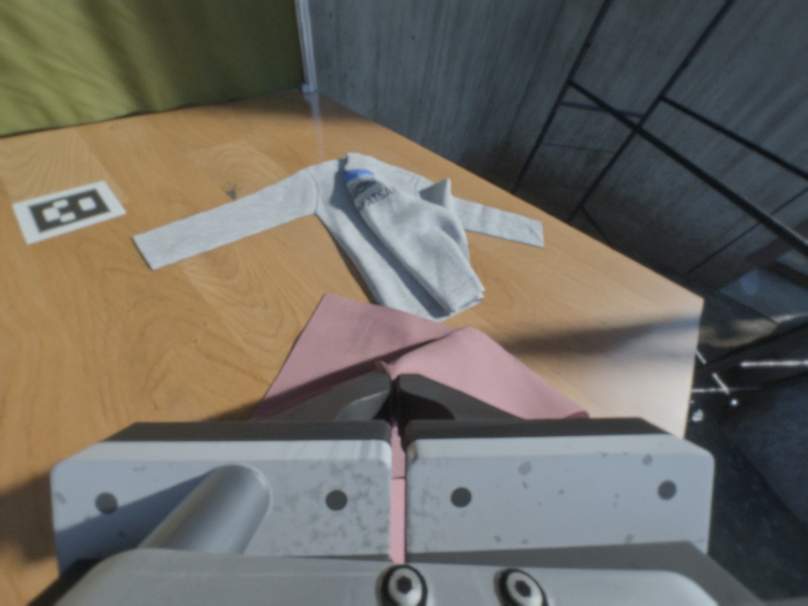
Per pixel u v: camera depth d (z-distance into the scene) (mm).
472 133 1573
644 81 1388
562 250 388
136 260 281
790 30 1047
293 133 504
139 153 402
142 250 288
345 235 336
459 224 367
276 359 236
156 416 198
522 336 286
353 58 788
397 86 968
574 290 340
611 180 1708
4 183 326
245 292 275
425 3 851
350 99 862
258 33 530
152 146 418
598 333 302
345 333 258
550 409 198
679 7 1195
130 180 360
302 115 560
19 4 335
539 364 267
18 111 388
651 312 334
